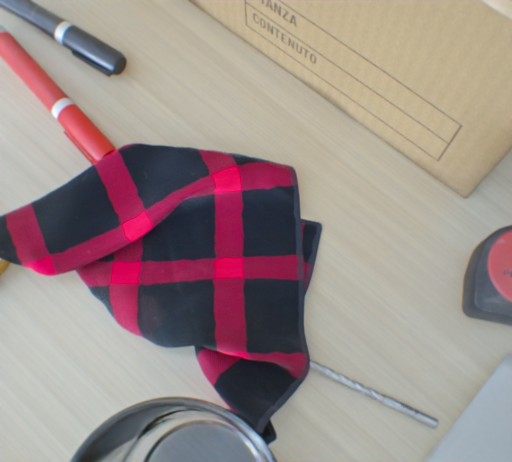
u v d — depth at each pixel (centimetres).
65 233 36.9
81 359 36.4
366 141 40.2
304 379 35.2
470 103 30.7
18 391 35.9
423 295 37.0
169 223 38.6
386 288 37.2
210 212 38.7
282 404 34.2
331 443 34.6
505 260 34.0
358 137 40.3
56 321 37.1
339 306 37.0
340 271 37.6
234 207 38.7
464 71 29.1
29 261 36.2
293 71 41.1
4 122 41.4
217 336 34.1
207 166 37.9
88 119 39.7
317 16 34.1
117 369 36.2
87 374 36.1
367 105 37.9
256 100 41.4
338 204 38.9
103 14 43.8
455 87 30.5
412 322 36.5
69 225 37.0
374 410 35.1
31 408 35.6
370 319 36.7
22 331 37.0
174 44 42.9
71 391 35.9
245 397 33.8
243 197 38.7
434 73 30.8
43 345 36.7
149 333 35.1
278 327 35.5
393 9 29.2
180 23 43.4
